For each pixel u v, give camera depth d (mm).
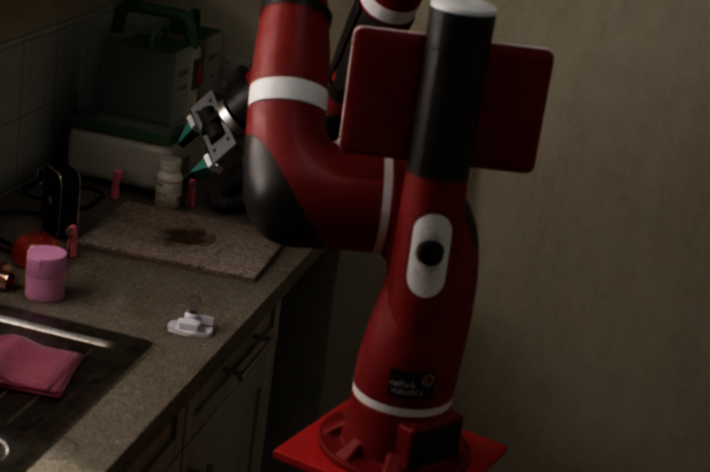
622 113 2917
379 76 1758
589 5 2869
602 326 3064
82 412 1971
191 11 2965
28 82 2779
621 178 2957
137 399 2037
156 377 2111
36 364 2085
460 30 1689
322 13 1898
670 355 3043
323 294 3194
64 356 2126
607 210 2985
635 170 2945
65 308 2299
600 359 3087
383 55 1749
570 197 2998
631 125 2919
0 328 2205
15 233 2578
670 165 2922
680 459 3108
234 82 2391
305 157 1822
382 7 2063
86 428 1937
